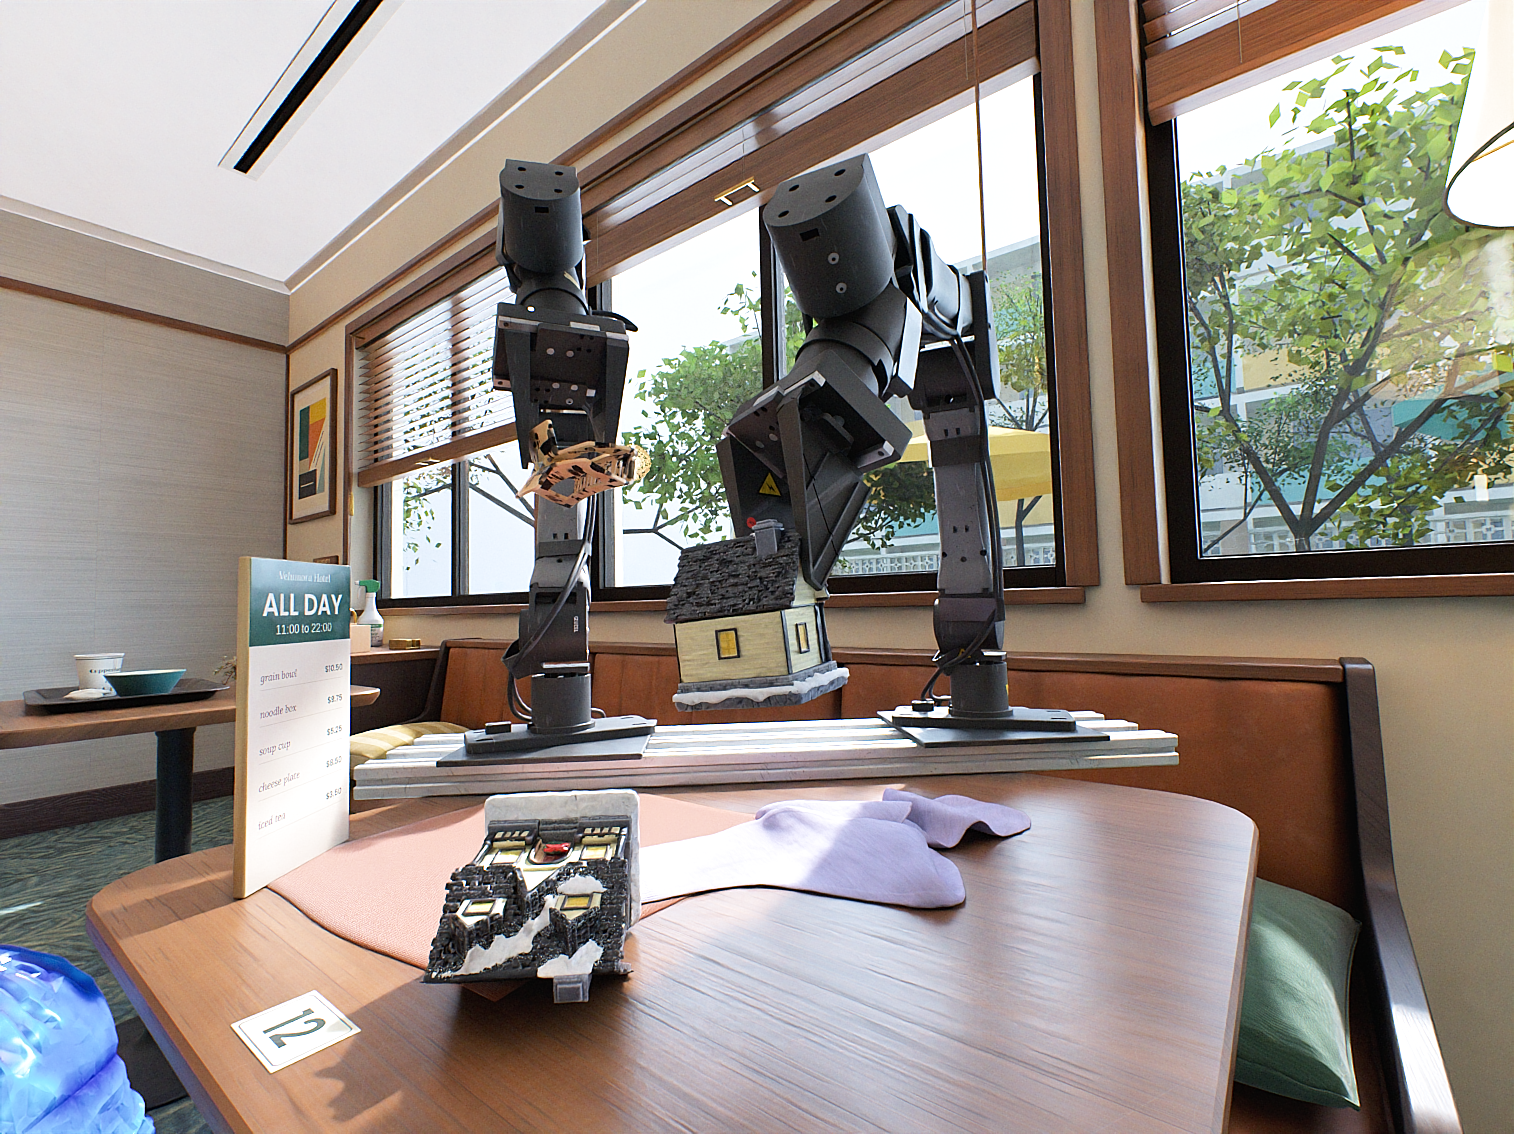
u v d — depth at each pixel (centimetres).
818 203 36.8
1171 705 100.3
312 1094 24.4
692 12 188.5
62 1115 96.9
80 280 313.2
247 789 41.8
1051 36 127.2
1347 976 72.1
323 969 33.0
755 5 174.3
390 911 39.0
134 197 295.9
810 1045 26.5
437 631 266.3
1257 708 94.3
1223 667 97.9
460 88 238.5
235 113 247.9
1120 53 119.8
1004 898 39.0
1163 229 124.9
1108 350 120.9
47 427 302.3
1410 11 100.4
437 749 70.2
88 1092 101.9
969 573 70.9
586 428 81.6
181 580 336.1
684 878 42.1
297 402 363.4
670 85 190.0
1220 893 39.0
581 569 71.2
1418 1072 56.1
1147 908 37.4
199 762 337.9
